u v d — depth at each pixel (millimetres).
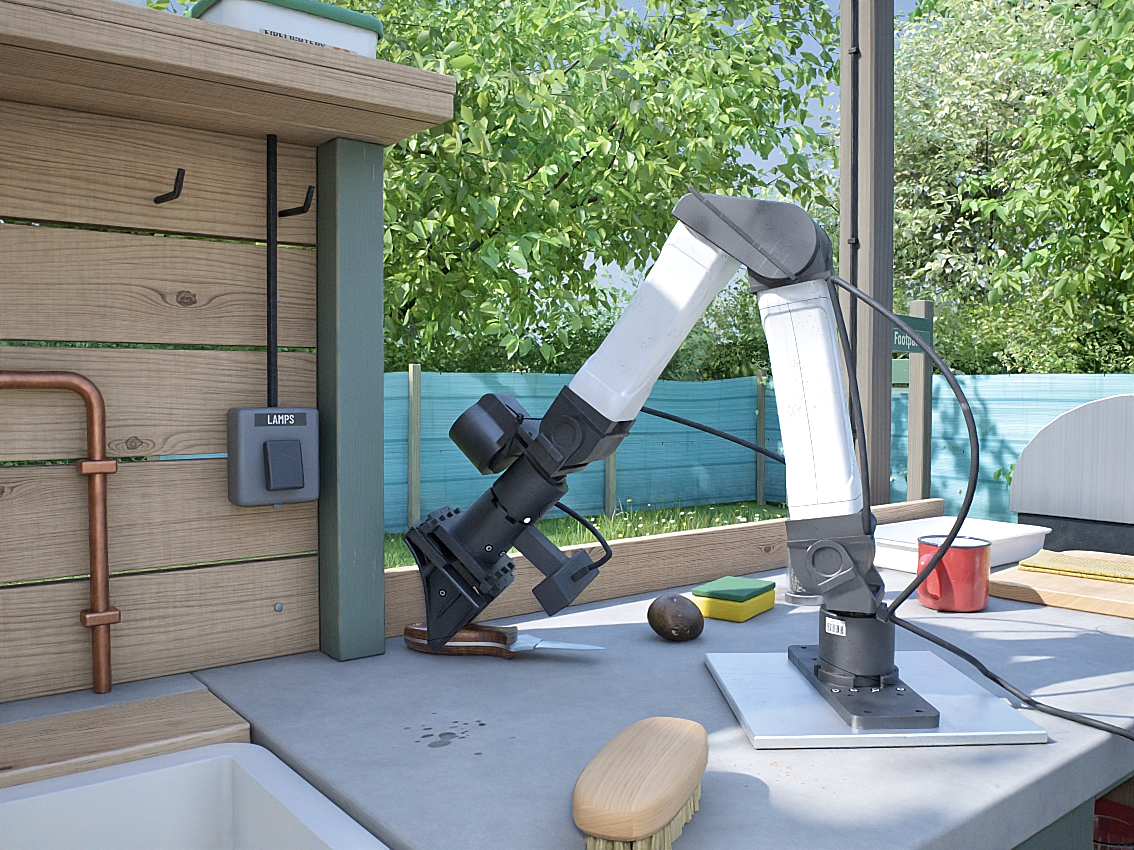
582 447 863
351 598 914
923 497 4902
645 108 9251
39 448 787
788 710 748
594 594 1173
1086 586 1163
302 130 869
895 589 1247
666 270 833
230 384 886
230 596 893
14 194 768
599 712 774
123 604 833
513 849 541
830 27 11517
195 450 868
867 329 1633
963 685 808
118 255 821
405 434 9248
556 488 895
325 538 927
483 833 560
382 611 935
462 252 10352
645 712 774
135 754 689
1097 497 1560
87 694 804
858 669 773
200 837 690
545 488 892
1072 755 678
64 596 803
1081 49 7159
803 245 766
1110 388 8426
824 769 656
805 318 784
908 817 580
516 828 567
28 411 781
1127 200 7988
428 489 9409
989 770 650
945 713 738
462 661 917
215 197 870
